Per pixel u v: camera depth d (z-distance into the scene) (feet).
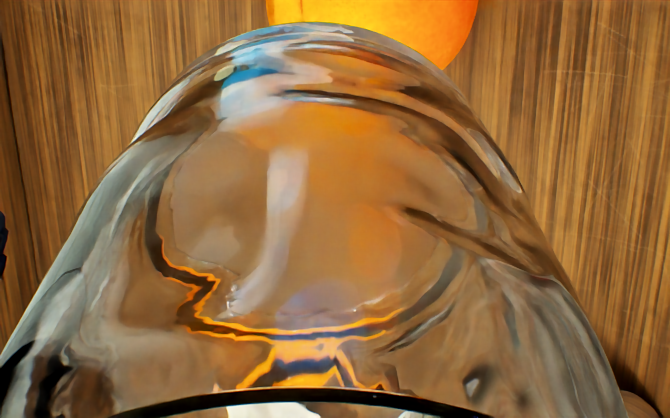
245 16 1.973
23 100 2.353
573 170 1.785
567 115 1.748
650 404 1.903
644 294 1.817
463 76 1.810
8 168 2.414
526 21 1.714
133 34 2.121
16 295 2.540
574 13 1.670
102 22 2.147
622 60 1.664
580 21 1.671
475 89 1.810
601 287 1.852
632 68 1.662
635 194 1.748
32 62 2.290
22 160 2.437
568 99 1.736
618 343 1.882
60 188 2.414
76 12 2.169
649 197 1.739
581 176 1.782
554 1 1.678
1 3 2.261
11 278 2.512
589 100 1.719
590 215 1.804
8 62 2.326
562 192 1.812
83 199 2.392
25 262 2.534
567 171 1.791
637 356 1.874
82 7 2.156
